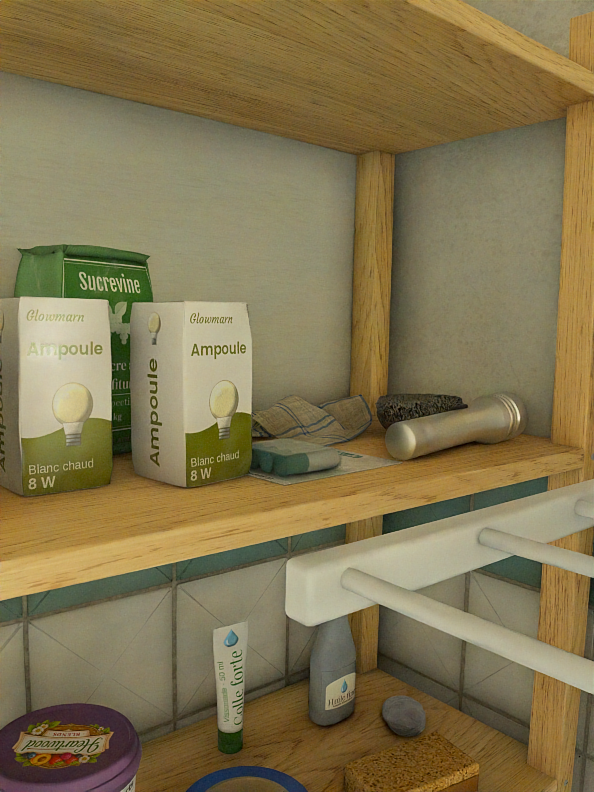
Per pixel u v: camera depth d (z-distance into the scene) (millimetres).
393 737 704
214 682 740
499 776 641
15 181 561
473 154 731
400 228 814
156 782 623
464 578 767
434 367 785
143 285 531
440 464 519
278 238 742
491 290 723
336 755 672
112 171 614
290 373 769
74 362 403
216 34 470
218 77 554
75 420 406
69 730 515
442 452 570
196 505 386
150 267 648
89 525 342
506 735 709
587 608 636
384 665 867
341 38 472
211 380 428
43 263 481
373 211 785
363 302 804
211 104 624
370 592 253
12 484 400
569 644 622
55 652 620
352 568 266
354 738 701
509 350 709
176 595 700
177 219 661
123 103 615
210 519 359
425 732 714
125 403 519
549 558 295
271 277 740
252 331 731
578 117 592
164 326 422
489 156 716
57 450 401
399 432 528
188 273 674
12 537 319
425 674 816
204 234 682
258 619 772
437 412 623
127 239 630
